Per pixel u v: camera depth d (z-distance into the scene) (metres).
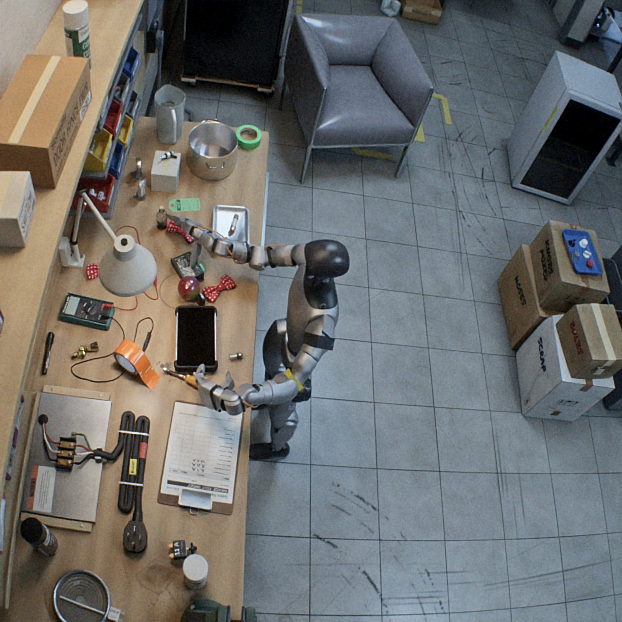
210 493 1.689
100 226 2.085
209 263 2.100
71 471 1.615
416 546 2.632
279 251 1.977
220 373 1.896
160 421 1.774
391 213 3.641
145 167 2.266
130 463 1.666
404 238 3.558
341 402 2.931
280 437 2.493
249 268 2.123
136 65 2.048
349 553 2.559
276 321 2.273
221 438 1.783
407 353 3.153
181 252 2.099
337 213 3.550
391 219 3.615
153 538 1.593
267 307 3.121
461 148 4.109
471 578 2.596
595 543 2.792
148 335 1.888
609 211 4.145
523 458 2.969
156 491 1.664
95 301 1.887
